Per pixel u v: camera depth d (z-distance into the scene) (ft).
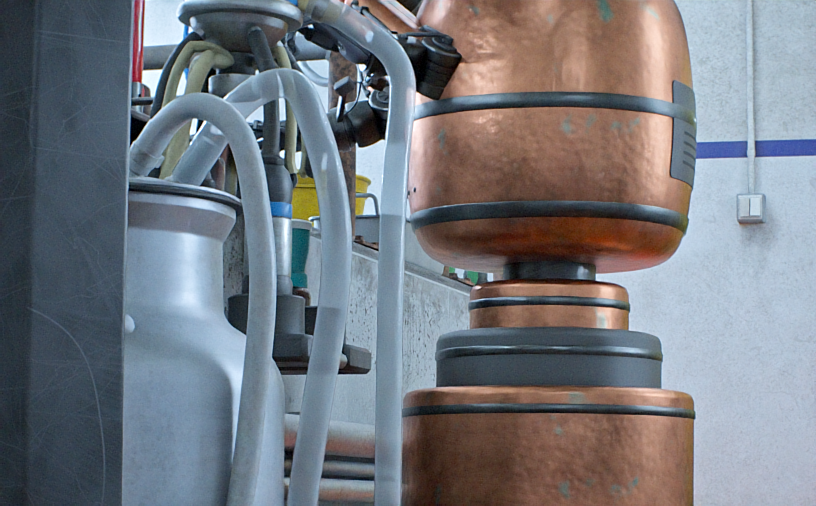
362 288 11.078
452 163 9.262
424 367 12.123
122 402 3.644
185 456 5.610
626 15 9.206
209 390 5.667
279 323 6.707
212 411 5.672
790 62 20.415
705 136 20.601
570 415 8.986
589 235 9.149
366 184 13.926
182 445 5.606
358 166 15.298
